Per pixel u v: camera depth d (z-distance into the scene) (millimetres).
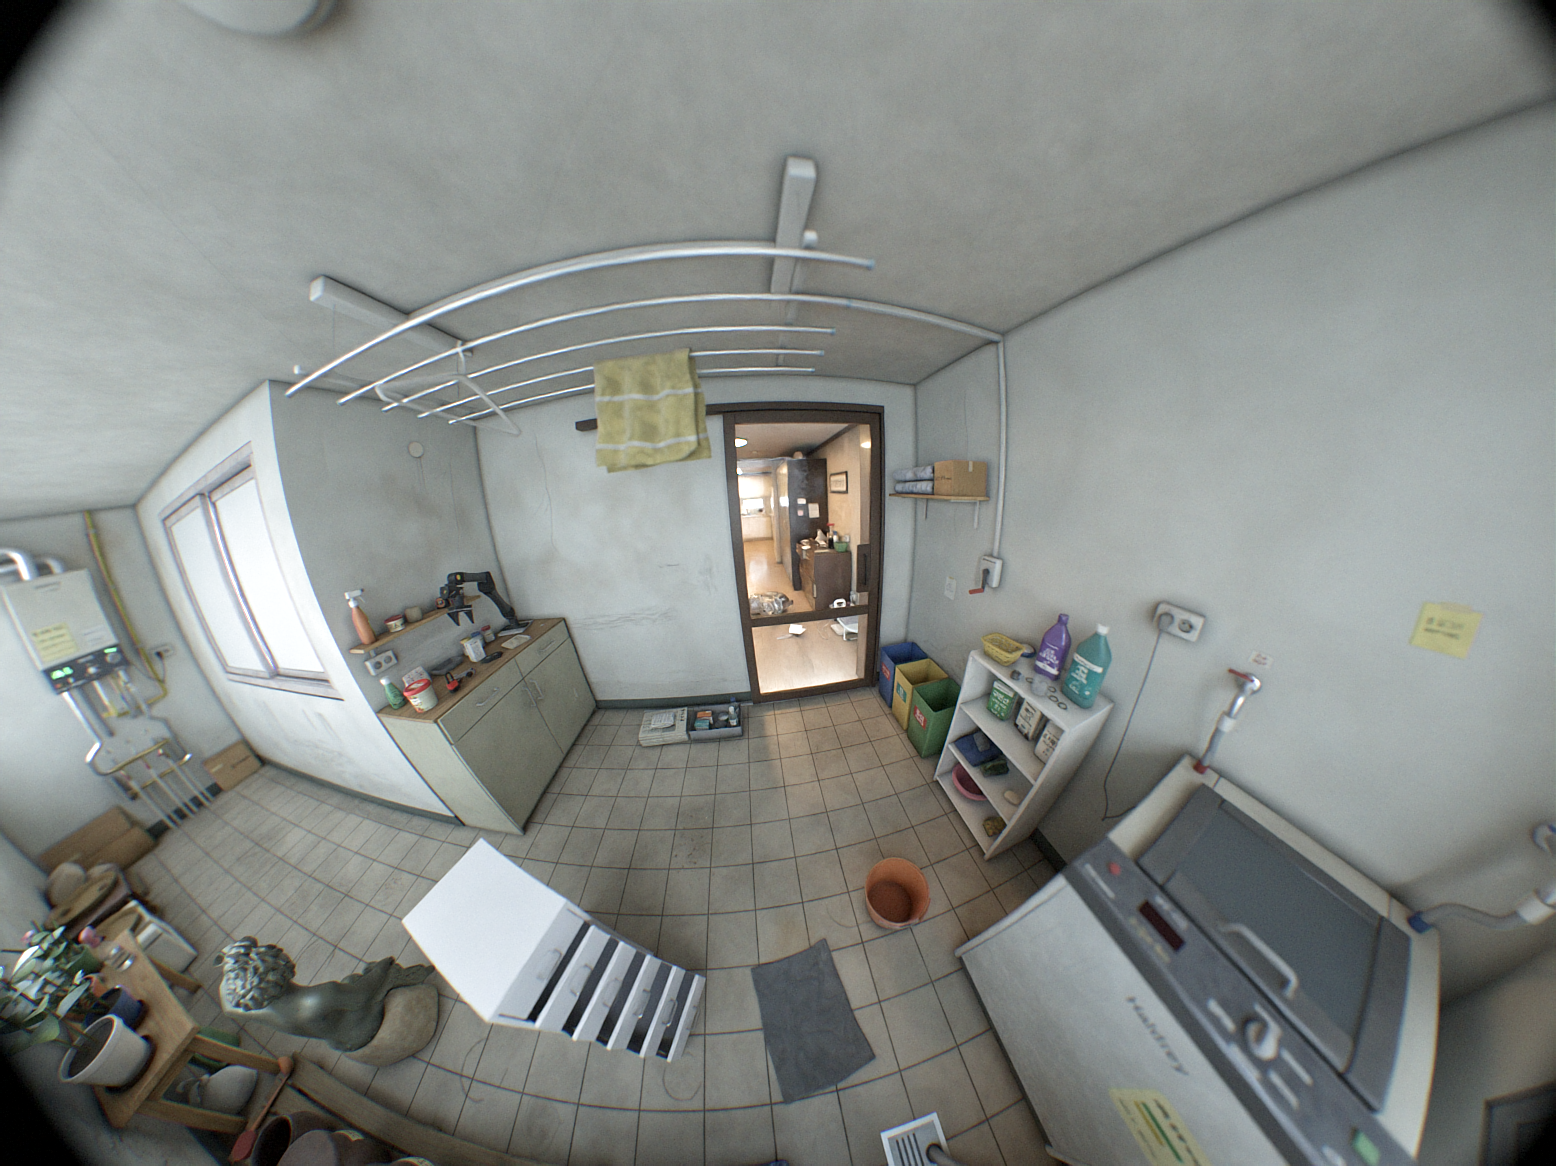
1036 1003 229
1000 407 1032
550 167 214
